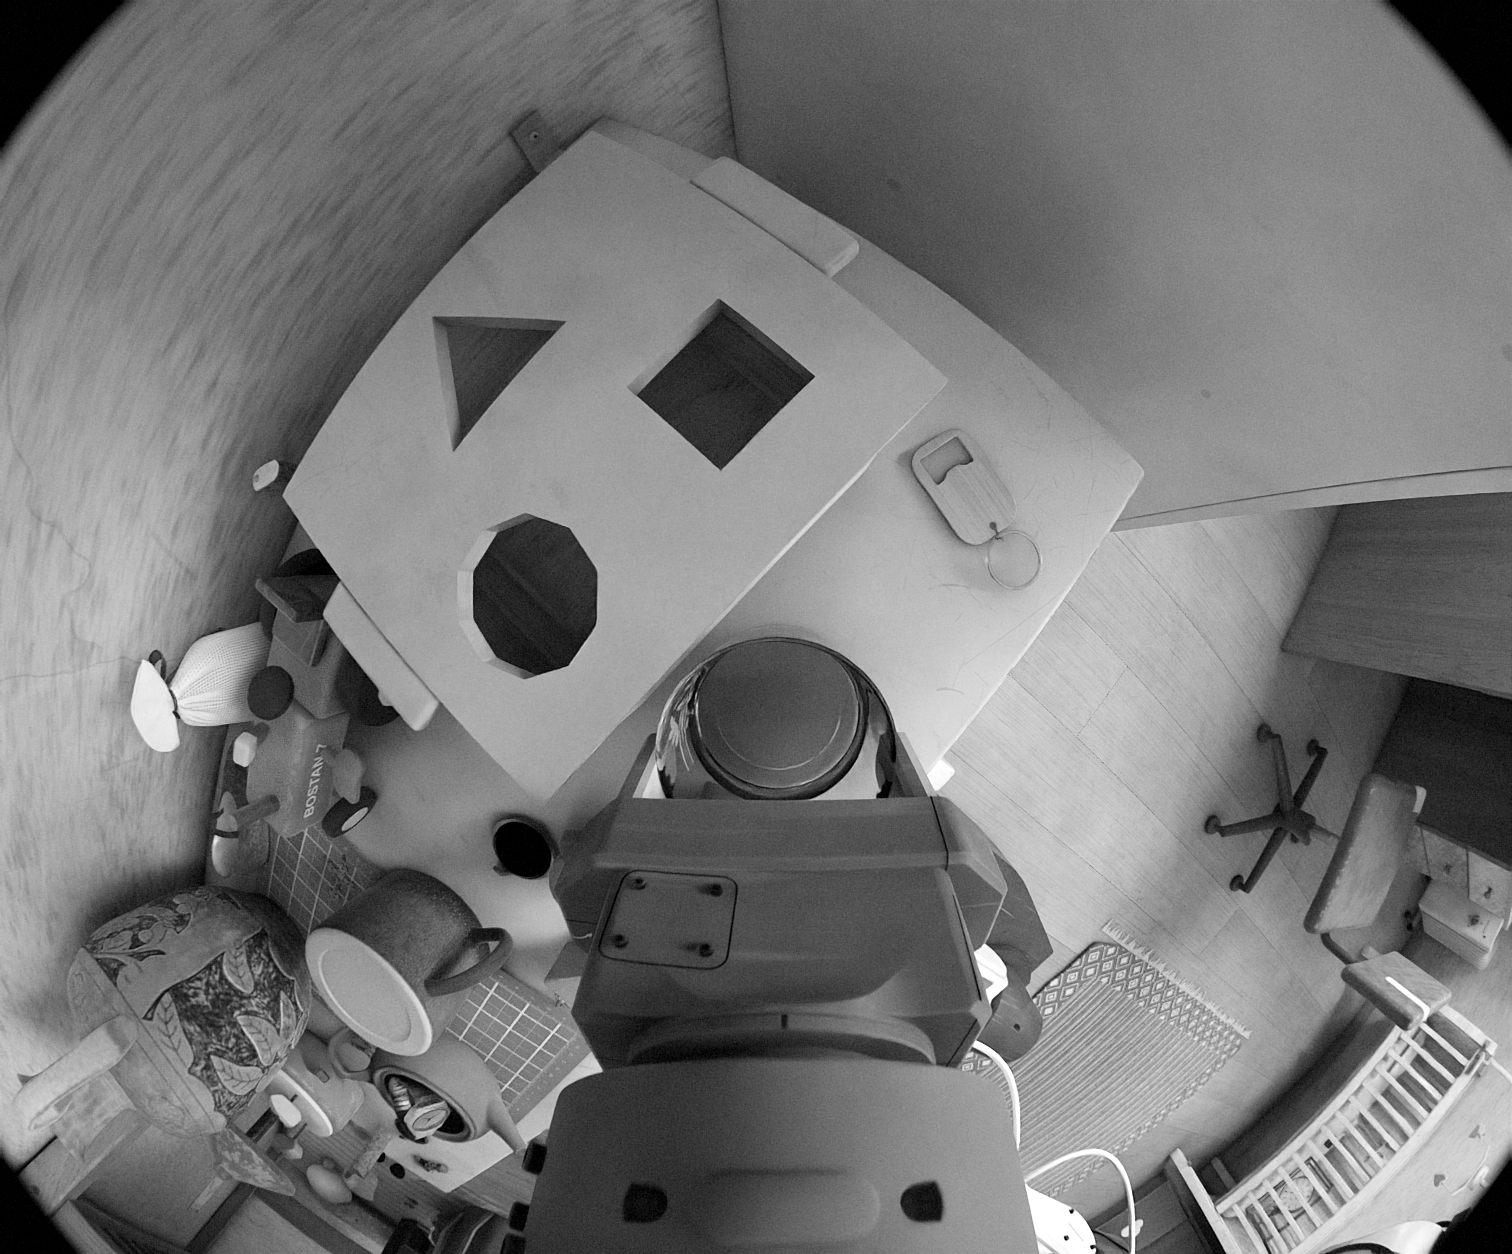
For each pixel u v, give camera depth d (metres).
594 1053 0.094
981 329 0.236
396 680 0.153
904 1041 0.078
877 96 0.226
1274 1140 1.014
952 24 0.141
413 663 0.152
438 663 0.152
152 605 0.182
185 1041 0.142
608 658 0.149
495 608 0.211
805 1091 0.056
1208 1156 1.213
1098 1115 1.145
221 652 0.199
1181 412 0.307
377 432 0.144
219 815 0.267
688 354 0.239
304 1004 0.263
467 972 0.228
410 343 0.140
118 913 0.200
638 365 0.138
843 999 0.082
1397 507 0.673
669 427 0.140
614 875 0.121
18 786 0.095
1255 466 0.280
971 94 0.186
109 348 0.086
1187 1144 1.191
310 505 0.148
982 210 0.278
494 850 0.276
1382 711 0.947
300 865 0.295
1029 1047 0.724
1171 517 0.432
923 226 0.333
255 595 0.268
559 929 0.288
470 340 0.165
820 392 0.137
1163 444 0.356
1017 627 0.254
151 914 0.184
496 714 0.153
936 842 0.121
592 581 0.254
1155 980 1.069
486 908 0.289
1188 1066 1.113
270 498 0.238
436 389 0.141
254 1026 0.201
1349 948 1.050
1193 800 1.012
